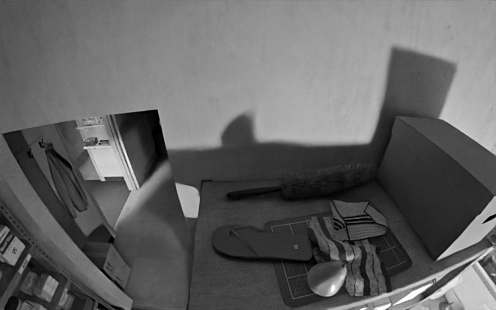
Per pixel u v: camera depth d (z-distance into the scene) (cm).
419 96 54.0
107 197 313.7
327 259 42.9
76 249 116.2
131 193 322.4
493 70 45.3
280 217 56.1
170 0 39.2
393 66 48.9
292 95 54.5
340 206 55.1
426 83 51.3
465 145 39.3
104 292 140.7
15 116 50.7
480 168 30.4
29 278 94.8
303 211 57.4
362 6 40.0
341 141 63.5
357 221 49.8
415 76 50.2
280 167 68.5
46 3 33.7
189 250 238.0
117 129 266.7
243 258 45.6
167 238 252.1
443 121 53.0
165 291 192.5
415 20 40.3
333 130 61.1
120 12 39.3
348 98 55.1
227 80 51.7
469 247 37.8
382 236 47.1
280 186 61.6
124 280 192.3
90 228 198.7
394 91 53.5
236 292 39.0
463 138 42.8
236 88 53.0
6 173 68.0
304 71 50.7
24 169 116.6
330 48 47.0
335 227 49.3
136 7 39.2
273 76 51.4
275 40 46.1
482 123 59.7
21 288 87.0
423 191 44.4
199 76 50.7
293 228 52.4
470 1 33.3
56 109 51.7
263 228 53.2
